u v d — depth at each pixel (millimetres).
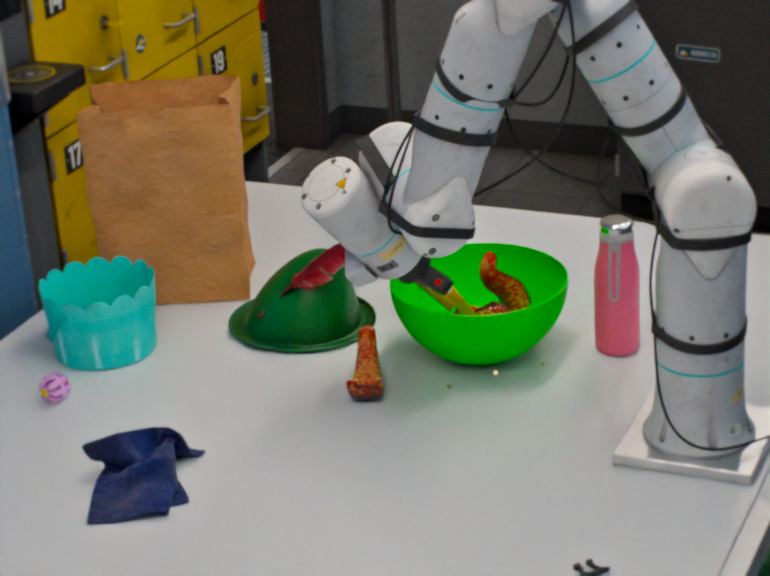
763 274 3210
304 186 2680
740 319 2576
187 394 2929
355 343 3058
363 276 2754
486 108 2475
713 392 2597
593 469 2646
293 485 2654
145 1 4000
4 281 3463
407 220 2560
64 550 2533
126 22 3938
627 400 2826
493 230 3455
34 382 2998
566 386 2879
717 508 2533
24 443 2814
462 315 2822
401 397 2878
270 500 2621
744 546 2450
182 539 2541
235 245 3193
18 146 3622
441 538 2505
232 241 3188
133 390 2952
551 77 5795
